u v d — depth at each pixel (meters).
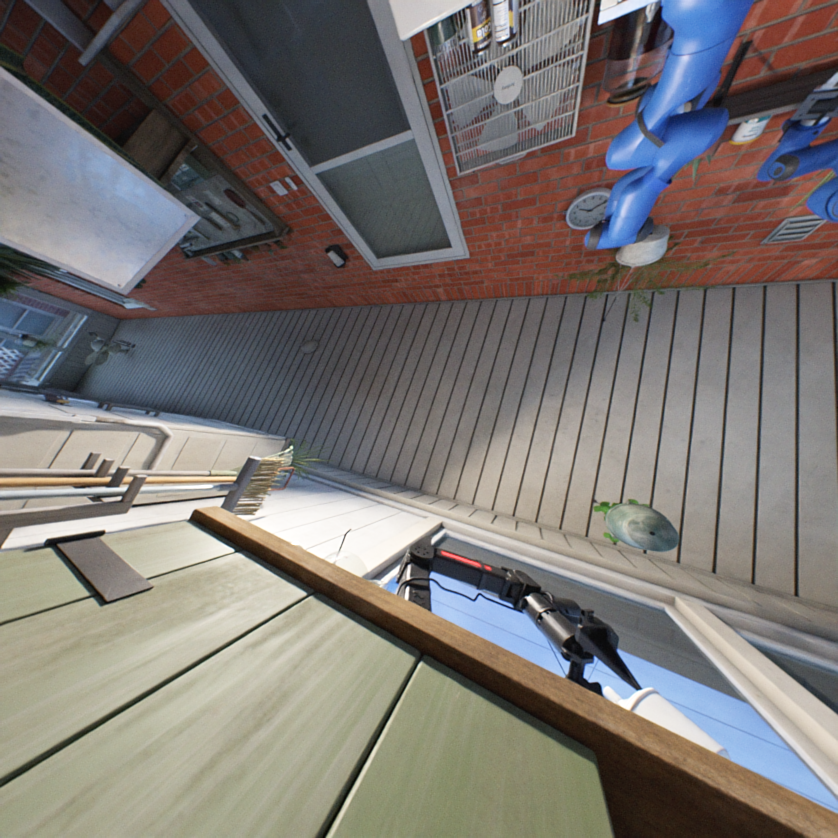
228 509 0.860
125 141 1.370
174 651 0.146
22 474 0.610
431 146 1.334
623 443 1.742
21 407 0.759
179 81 1.266
